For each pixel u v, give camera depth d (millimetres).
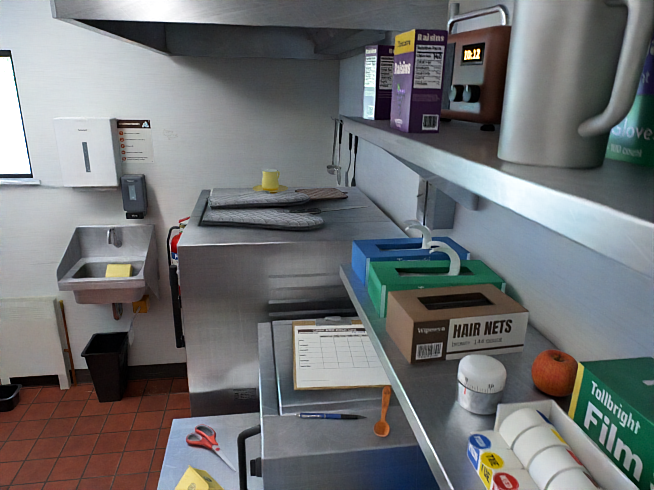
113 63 2517
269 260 1364
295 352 1172
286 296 1408
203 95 2631
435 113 692
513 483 482
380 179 1902
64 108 2550
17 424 2685
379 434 901
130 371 3089
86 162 2535
